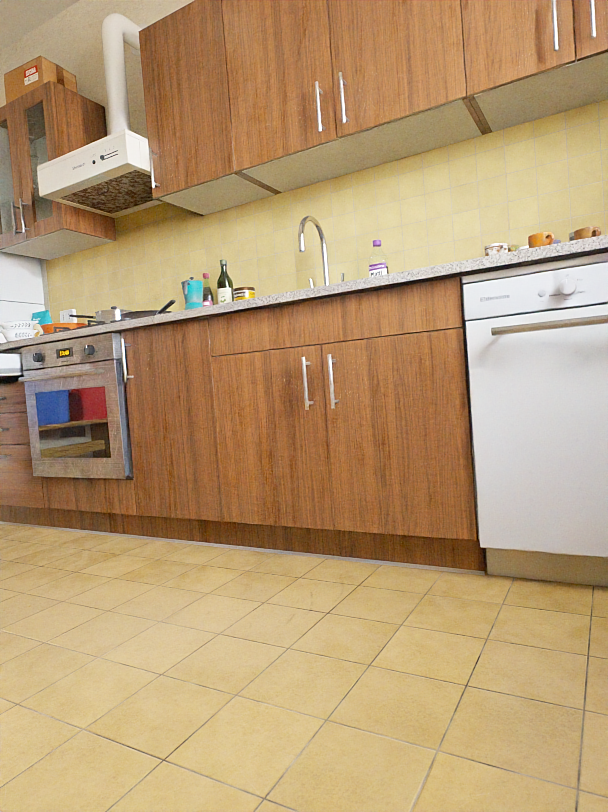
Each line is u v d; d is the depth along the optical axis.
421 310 1.562
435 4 1.718
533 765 0.817
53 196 2.570
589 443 1.361
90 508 2.346
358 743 0.897
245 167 2.117
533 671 1.069
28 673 1.217
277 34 2.006
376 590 1.538
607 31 1.496
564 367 1.377
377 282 1.582
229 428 1.938
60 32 3.072
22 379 2.354
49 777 0.873
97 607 1.572
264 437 1.866
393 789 0.791
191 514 2.058
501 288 1.435
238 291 2.323
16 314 3.107
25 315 3.154
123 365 2.122
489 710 0.958
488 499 1.494
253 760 0.876
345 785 0.806
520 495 1.451
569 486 1.390
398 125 1.857
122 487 2.237
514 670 1.078
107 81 2.575
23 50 3.242
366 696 1.028
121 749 0.929
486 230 2.002
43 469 2.423
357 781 0.813
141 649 1.290
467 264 1.452
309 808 0.768
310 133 1.968
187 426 2.037
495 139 1.965
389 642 1.231
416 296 1.566
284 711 1.001
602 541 1.362
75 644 1.344
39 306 3.235
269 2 2.013
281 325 1.800
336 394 1.717
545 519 1.424
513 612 1.334
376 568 1.716
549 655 1.123
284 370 1.806
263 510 1.890
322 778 0.824
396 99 1.802
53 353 2.331
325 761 0.861
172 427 2.075
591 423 1.355
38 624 1.484
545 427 1.409
